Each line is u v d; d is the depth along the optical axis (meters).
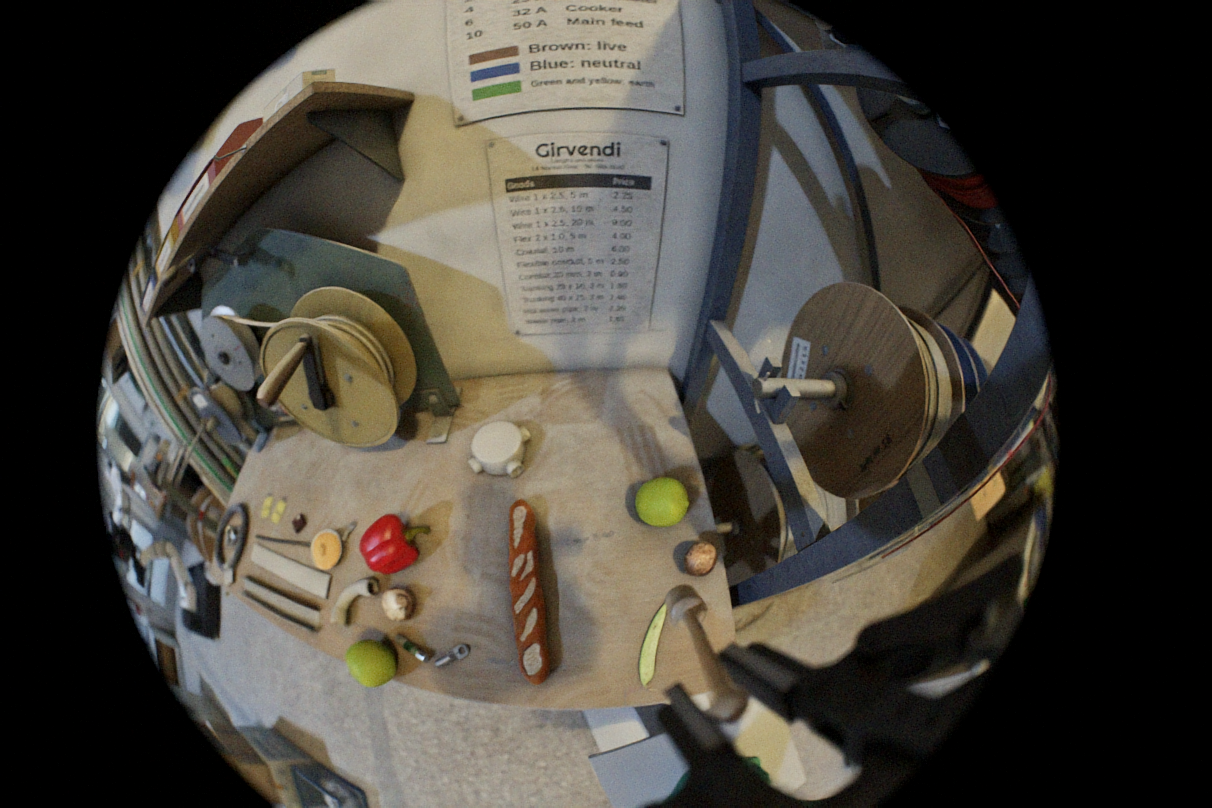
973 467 0.053
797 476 0.259
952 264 0.215
